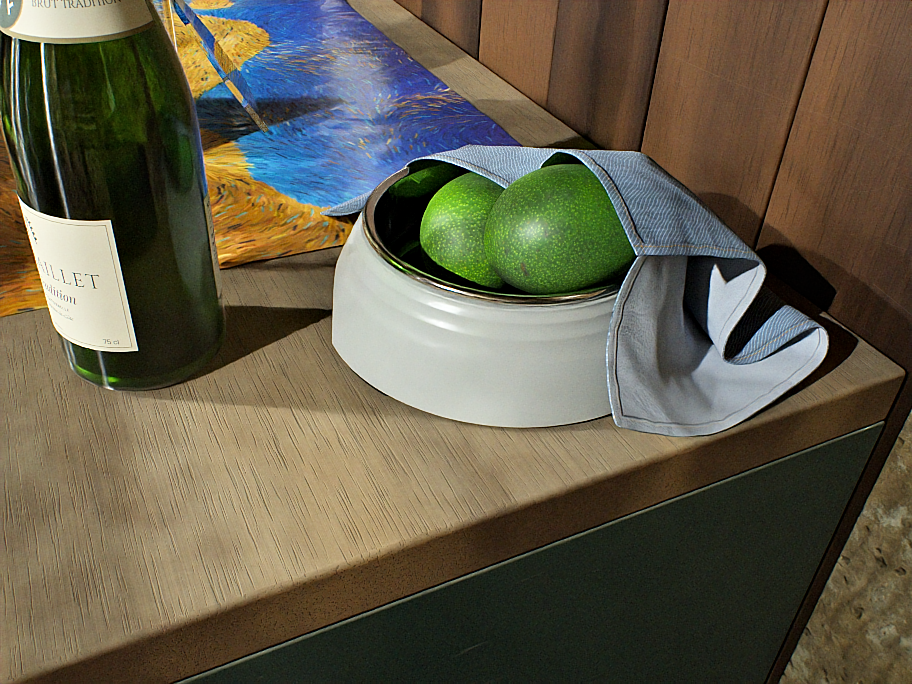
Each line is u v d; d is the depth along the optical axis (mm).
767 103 565
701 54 610
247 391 465
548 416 448
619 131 714
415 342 448
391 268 457
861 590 614
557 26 760
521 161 529
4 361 476
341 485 414
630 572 495
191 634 357
